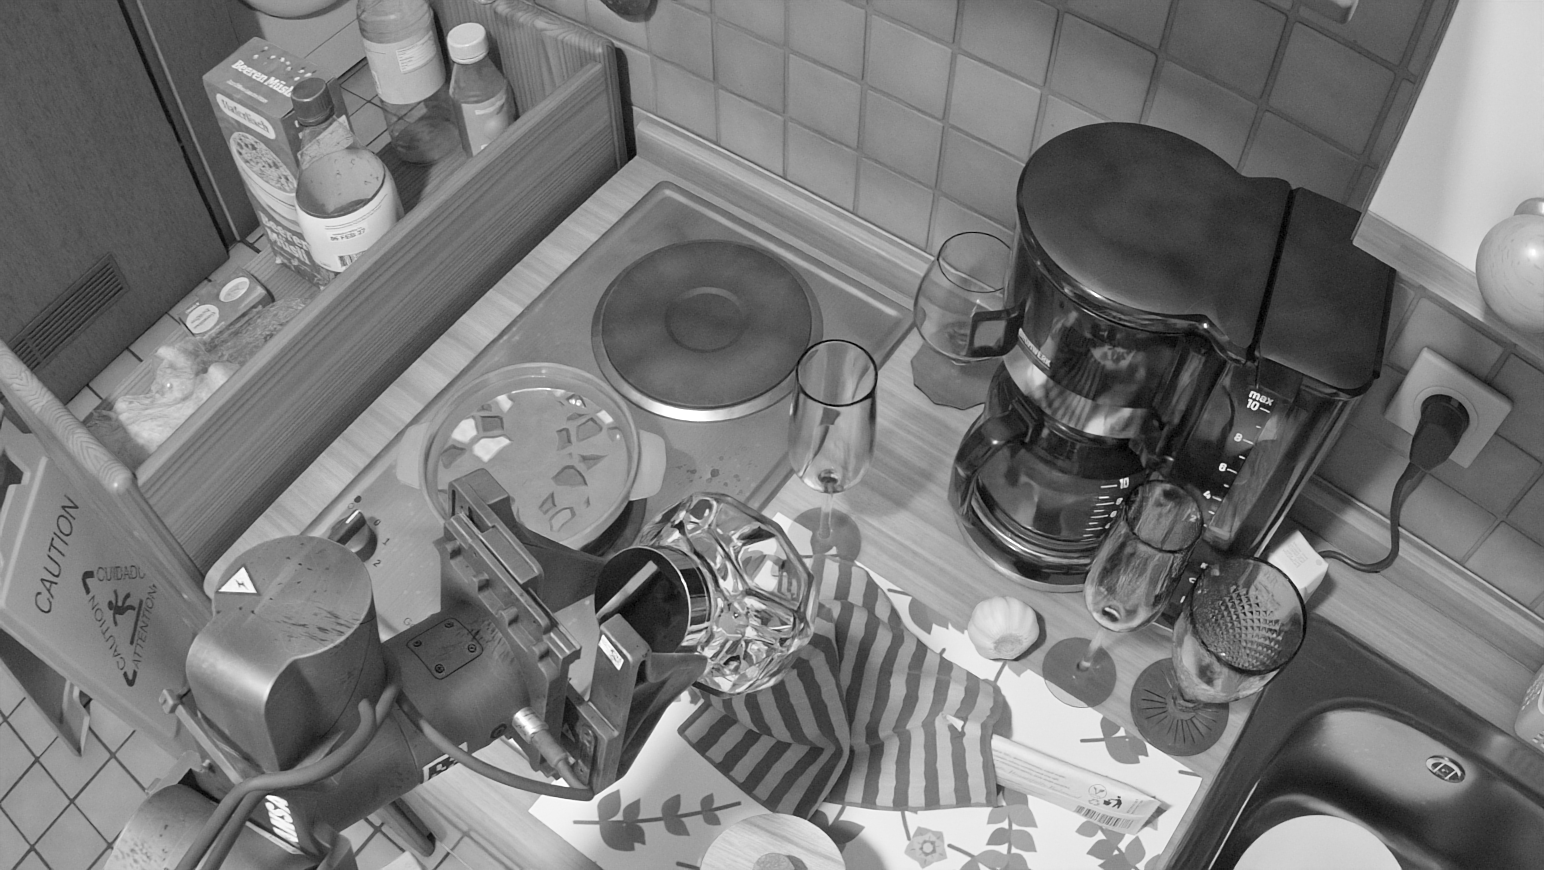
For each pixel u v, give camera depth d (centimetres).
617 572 57.6
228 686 37.6
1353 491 92.2
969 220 100.5
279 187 108.2
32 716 178.2
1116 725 87.3
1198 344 67.4
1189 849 81.7
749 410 102.5
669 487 99.1
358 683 40.9
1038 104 86.8
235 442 93.3
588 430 95.5
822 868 71.8
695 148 114.9
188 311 117.5
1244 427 69.3
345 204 110.5
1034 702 88.6
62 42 171.0
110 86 184.2
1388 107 67.4
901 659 89.1
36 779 172.3
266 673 37.6
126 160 195.7
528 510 91.7
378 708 41.5
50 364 203.7
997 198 96.5
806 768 85.3
